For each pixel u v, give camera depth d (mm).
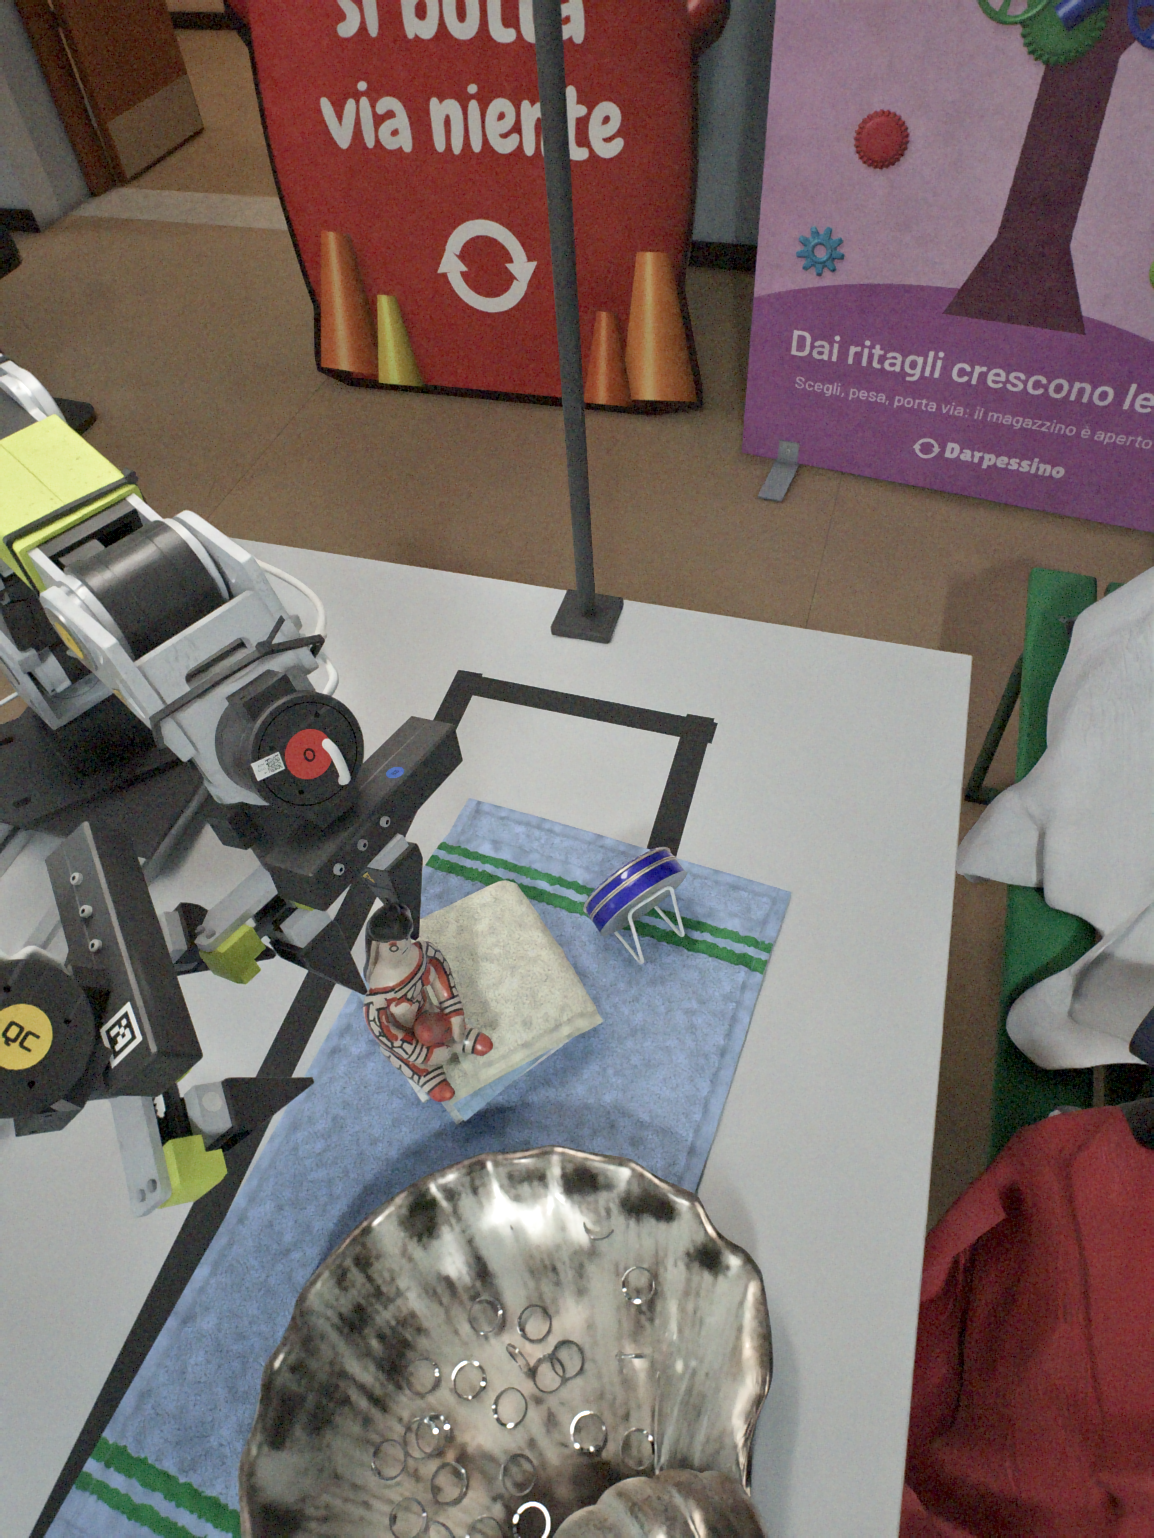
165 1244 653
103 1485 566
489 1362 583
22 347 3119
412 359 2741
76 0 3521
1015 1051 1068
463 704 947
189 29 5317
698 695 938
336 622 1030
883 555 2265
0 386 531
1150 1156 822
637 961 761
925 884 796
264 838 529
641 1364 578
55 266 3488
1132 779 1087
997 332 2065
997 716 1652
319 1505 530
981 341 2091
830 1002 737
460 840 842
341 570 1083
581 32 2094
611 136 2221
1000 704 1633
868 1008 732
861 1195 650
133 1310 628
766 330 2261
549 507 2442
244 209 3711
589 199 2328
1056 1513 744
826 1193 652
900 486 2424
